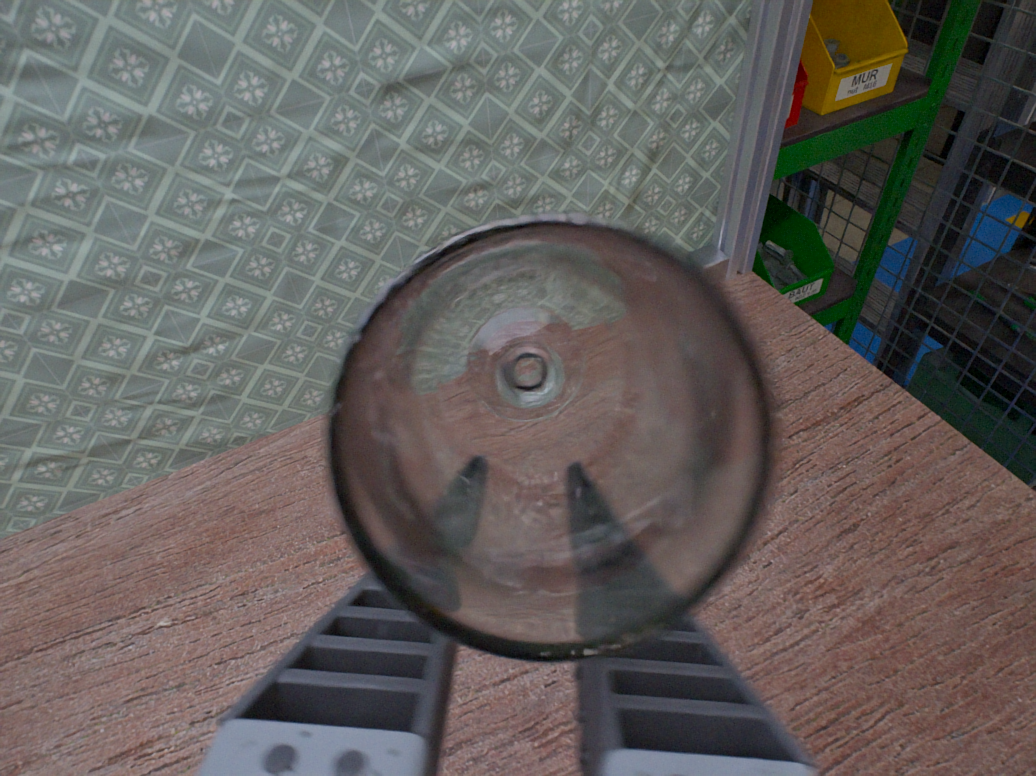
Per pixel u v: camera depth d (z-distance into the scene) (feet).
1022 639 1.805
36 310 1.812
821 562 1.987
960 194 4.129
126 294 1.894
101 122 1.611
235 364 2.196
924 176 8.539
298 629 1.939
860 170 5.278
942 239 4.214
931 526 2.046
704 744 0.363
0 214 1.635
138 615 1.997
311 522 2.182
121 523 2.221
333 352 2.343
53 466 2.129
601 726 0.344
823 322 4.560
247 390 2.281
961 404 5.085
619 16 2.040
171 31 1.561
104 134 1.629
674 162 2.504
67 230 1.724
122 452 2.211
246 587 2.038
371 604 0.442
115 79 1.570
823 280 4.398
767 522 2.087
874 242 4.220
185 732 1.766
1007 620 1.842
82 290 1.833
